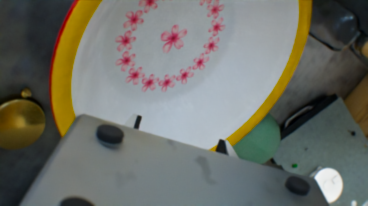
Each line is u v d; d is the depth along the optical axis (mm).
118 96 325
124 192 70
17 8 248
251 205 79
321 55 463
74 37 229
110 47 298
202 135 365
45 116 300
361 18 380
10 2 243
